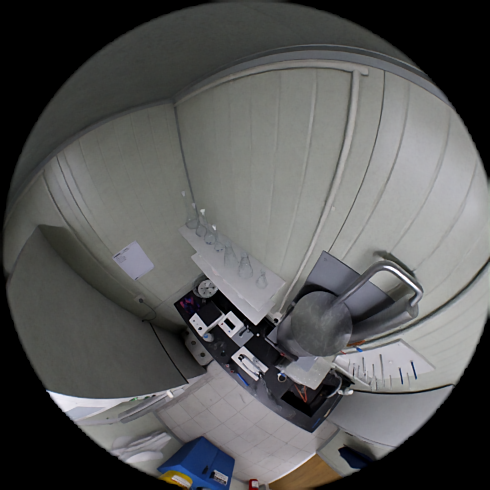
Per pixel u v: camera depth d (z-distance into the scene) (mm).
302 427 516
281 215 470
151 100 349
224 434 803
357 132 176
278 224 505
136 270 855
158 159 616
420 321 197
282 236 525
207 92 325
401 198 178
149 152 554
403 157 133
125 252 731
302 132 259
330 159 256
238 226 716
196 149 591
